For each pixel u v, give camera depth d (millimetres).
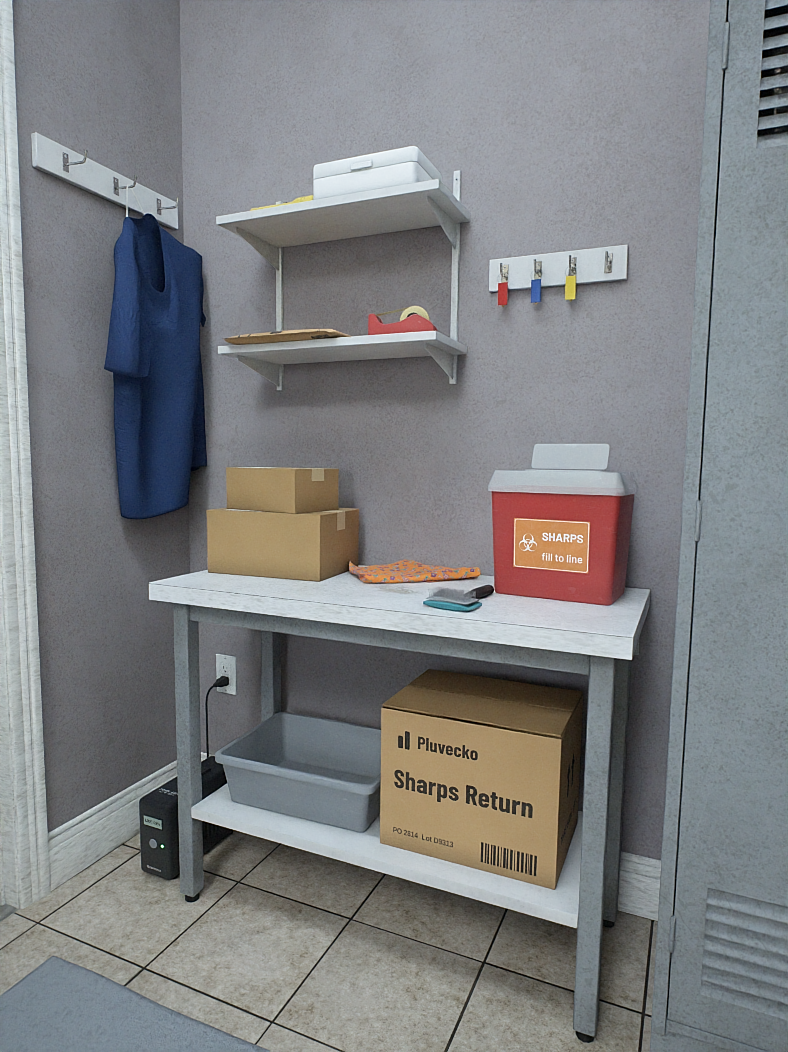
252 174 1789
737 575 991
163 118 1805
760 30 917
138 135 1729
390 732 1362
